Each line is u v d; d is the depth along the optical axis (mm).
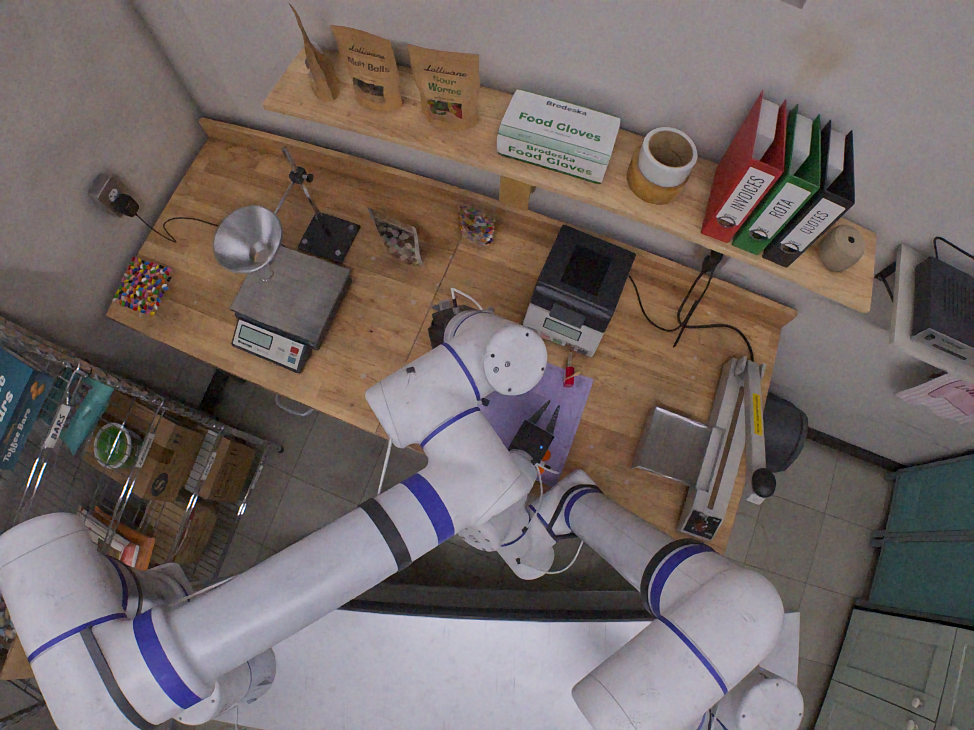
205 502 1939
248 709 1208
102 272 1410
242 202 1547
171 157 1514
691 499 1273
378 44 905
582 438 1366
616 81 946
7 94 914
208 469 1675
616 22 821
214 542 2124
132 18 1136
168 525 1737
